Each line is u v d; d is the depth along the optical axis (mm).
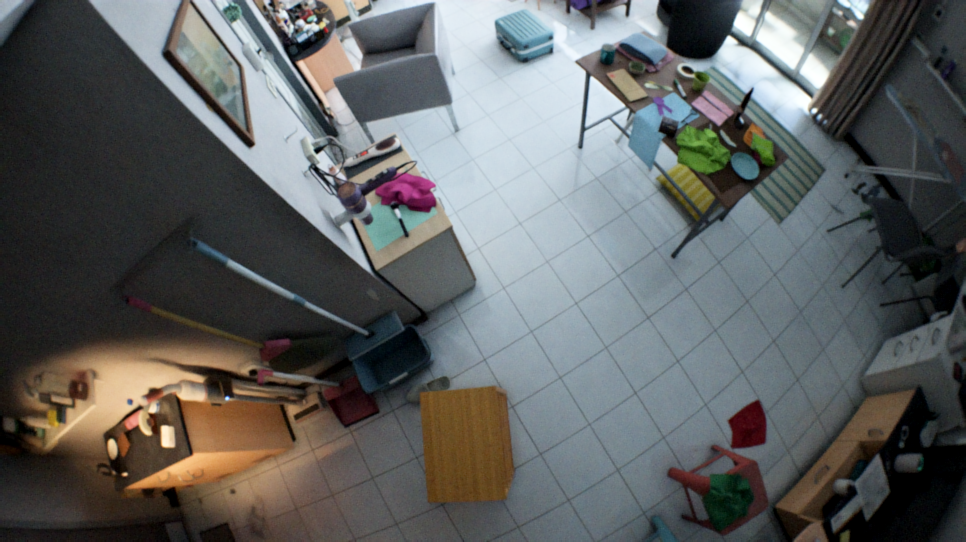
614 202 2227
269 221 945
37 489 858
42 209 472
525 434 1808
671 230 2086
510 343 2016
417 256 1566
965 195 888
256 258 1029
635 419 1726
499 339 2036
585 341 1942
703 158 1430
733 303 1838
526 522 1615
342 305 1536
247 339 1260
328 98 3131
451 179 2508
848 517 799
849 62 1544
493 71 2869
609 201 2236
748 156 1372
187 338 1129
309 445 1965
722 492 1123
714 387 1690
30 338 631
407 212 1558
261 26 1840
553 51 2812
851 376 1454
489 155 2531
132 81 459
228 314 1162
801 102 2255
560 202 2294
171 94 531
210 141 663
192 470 1398
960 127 866
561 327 1997
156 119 547
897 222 1299
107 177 553
